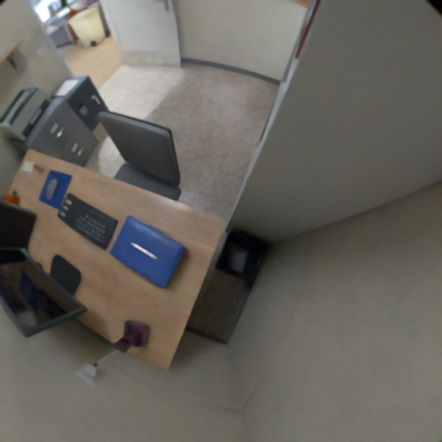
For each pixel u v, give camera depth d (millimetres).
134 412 355
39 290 427
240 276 1151
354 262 385
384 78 102
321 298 469
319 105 199
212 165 1557
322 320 416
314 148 288
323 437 160
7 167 950
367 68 106
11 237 536
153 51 1570
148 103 1684
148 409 396
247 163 1570
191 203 1495
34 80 769
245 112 1678
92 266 673
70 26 1541
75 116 1124
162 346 629
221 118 1654
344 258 434
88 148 1483
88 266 672
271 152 358
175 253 613
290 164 368
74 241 688
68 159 1285
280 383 427
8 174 991
